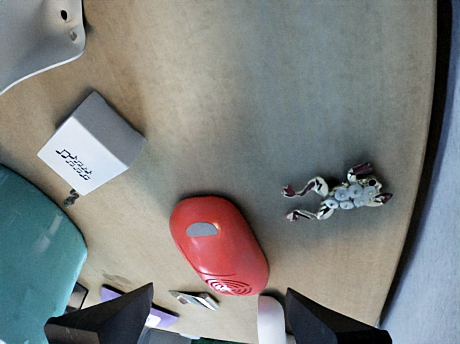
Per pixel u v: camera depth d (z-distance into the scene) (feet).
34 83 0.560
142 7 0.419
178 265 0.940
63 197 0.829
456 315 0.384
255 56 0.443
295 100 0.479
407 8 0.335
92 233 0.933
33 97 0.588
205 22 0.420
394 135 0.476
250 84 0.477
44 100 0.588
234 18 0.408
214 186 0.656
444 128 0.489
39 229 0.789
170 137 0.588
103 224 0.874
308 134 0.517
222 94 0.501
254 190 0.639
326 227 0.672
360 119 0.473
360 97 0.447
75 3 0.413
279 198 0.639
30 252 0.743
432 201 0.583
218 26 0.421
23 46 0.400
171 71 0.489
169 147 0.607
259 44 0.428
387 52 0.387
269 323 0.872
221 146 0.577
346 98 0.455
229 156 0.590
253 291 0.821
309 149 0.538
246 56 0.446
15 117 0.643
